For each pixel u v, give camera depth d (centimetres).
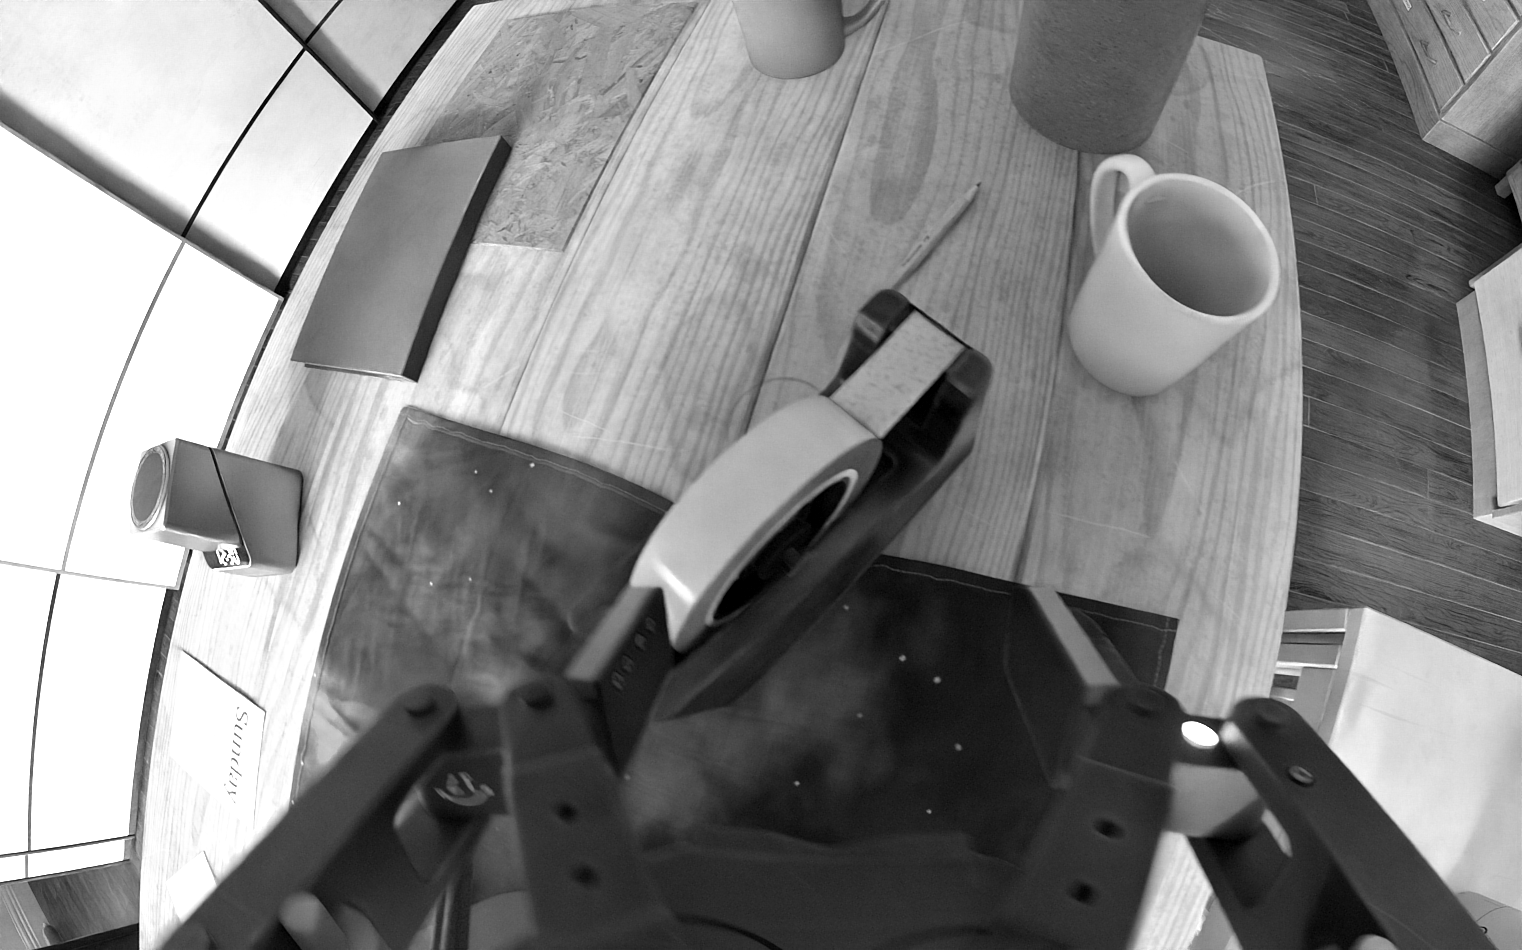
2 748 81.4
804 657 28.9
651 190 38.8
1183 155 31.6
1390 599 77.6
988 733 26.1
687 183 38.3
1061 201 32.5
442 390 38.1
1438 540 76.9
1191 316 20.0
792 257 35.1
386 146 48.4
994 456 29.6
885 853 5.6
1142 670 25.1
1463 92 76.8
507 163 42.6
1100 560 27.2
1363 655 24.2
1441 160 93.0
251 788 33.5
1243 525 25.8
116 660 119.6
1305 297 95.6
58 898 125.1
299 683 34.9
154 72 95.0
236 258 139.3
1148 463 27.8
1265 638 24.1
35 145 72.1
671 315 35.7
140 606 127.5
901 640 27.9
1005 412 30.1
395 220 41.4
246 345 148.5
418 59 178.4
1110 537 27.3
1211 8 118.8
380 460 37.7
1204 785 6.3
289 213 152.0
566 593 32.3
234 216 134.2
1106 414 28.9
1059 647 8.9
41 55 65.7
